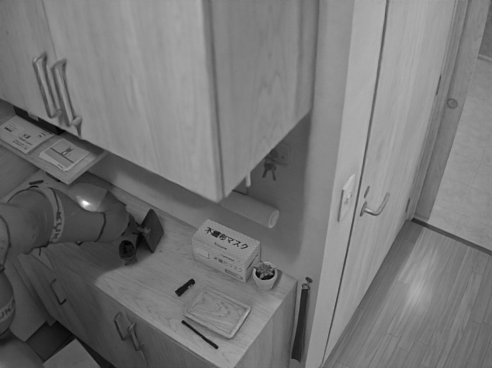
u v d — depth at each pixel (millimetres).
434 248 2663
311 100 1018
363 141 1241
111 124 877
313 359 1887
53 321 2362
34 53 895
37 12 806
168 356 1455
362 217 1577
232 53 688
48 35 828
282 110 909
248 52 725
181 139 778
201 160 780
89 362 1460
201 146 758
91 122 916
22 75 979
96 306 1598
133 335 1541
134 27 682
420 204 2790
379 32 1030
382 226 2069
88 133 949
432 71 1829
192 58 653
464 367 2103
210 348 1295
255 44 734
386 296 2443
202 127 729
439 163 2543
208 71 657
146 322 1373
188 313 1368
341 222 1358
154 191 1652
